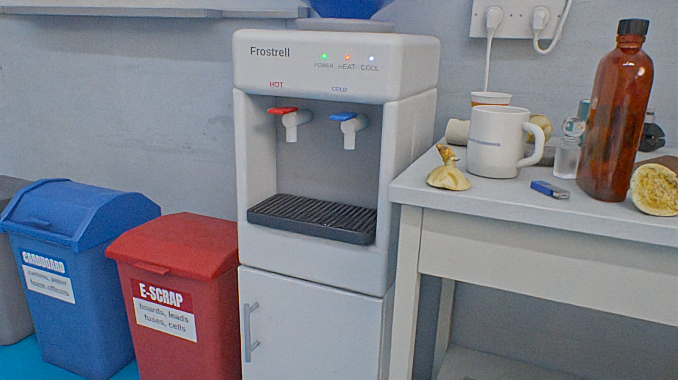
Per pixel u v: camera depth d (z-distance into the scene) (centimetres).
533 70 97.9
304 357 95.4
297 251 89.0
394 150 77.0
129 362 141.4
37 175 167.8
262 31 80.1
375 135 89.0
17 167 170.8
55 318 131.3
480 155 66.5
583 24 92.3
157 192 148.0
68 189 131.2
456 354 116.4
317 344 93.1
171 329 113.4
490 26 92.9
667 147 92.6
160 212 140.5
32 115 160.1
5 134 168.3
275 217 87.2
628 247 55.9
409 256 66.9
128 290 115.0
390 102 74.7
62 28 144.1
